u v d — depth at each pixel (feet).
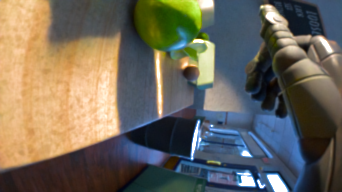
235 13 1.475
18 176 0.845
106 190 3.012
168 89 0.728
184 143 3.663
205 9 0.882
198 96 1.657
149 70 0.505
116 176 3.542
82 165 2.364
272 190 4.408
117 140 3.692
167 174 4.838
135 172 4.672
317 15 0.907
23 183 0.887
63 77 0.187
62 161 1.867
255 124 15.997
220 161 8.394
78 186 2.113
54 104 0.171
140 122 0.469
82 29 0.209
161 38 0.321
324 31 0.887
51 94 0.165
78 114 0.224
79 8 0.187
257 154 8.480
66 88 0.195
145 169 5.256
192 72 0.914
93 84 0.260
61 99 0.186
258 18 1.356
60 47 0.171
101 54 0.272
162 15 0.274
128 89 0.389
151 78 0.527
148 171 4.919
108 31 0.280
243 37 1.447
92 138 0.259
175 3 0.266
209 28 1.613
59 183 1.654
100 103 0.284
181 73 0.965
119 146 3.779
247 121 17.881
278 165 6.751
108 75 0.303
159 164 7.203
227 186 5.534
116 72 0.331
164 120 4.324
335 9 0.728
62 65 0.182
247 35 1.426
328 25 0.870
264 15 0.222
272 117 10.866
